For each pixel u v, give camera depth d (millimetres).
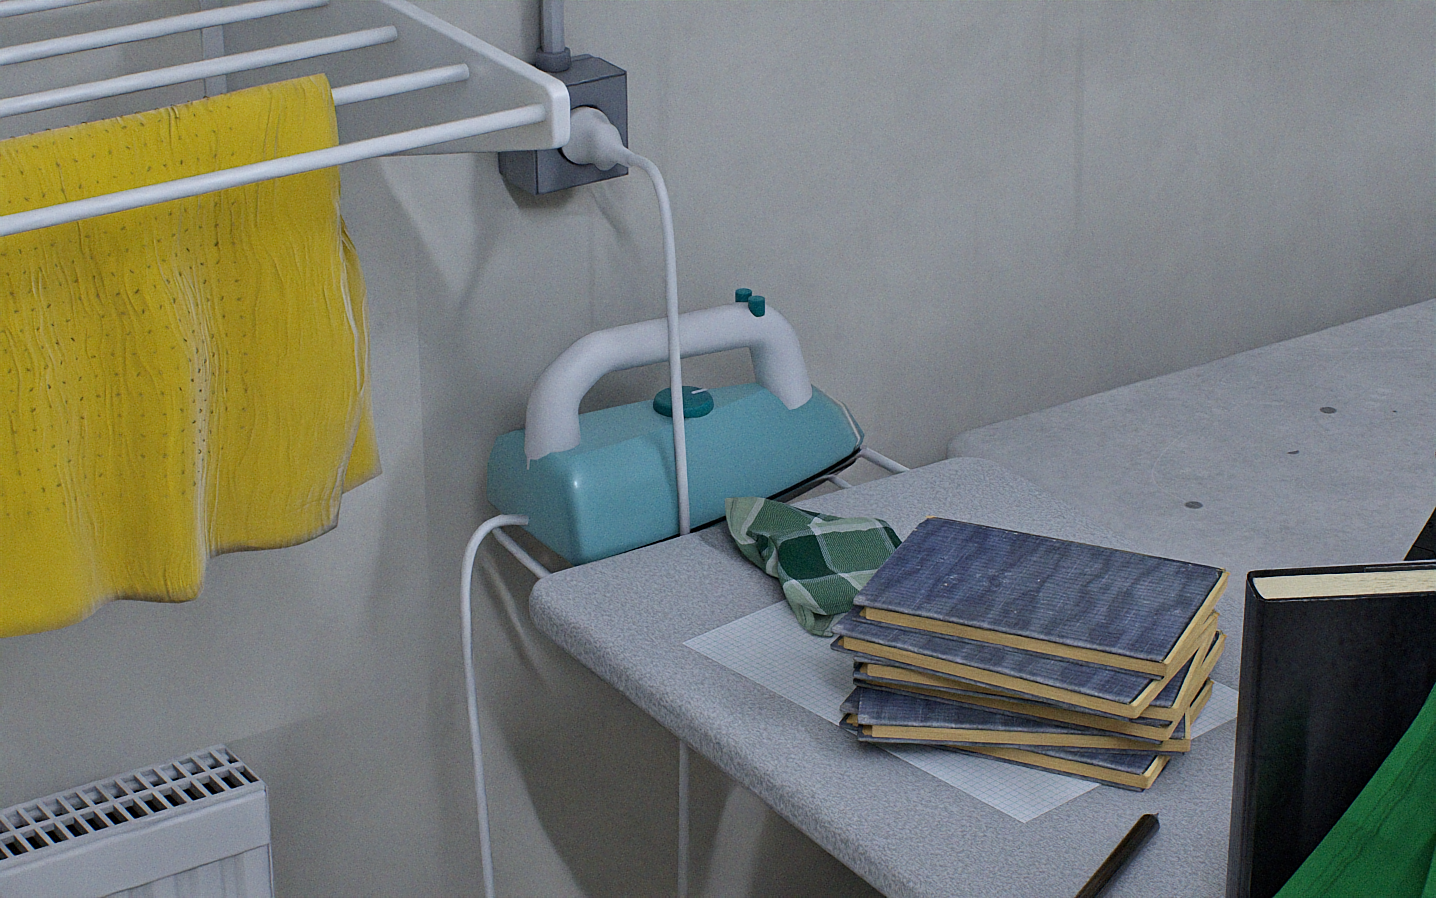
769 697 2106
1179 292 2765
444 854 2545
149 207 1821
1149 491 2440
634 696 2145
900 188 2565
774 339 2369
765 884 2739
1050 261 2675
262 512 1942
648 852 2657
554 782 2580
